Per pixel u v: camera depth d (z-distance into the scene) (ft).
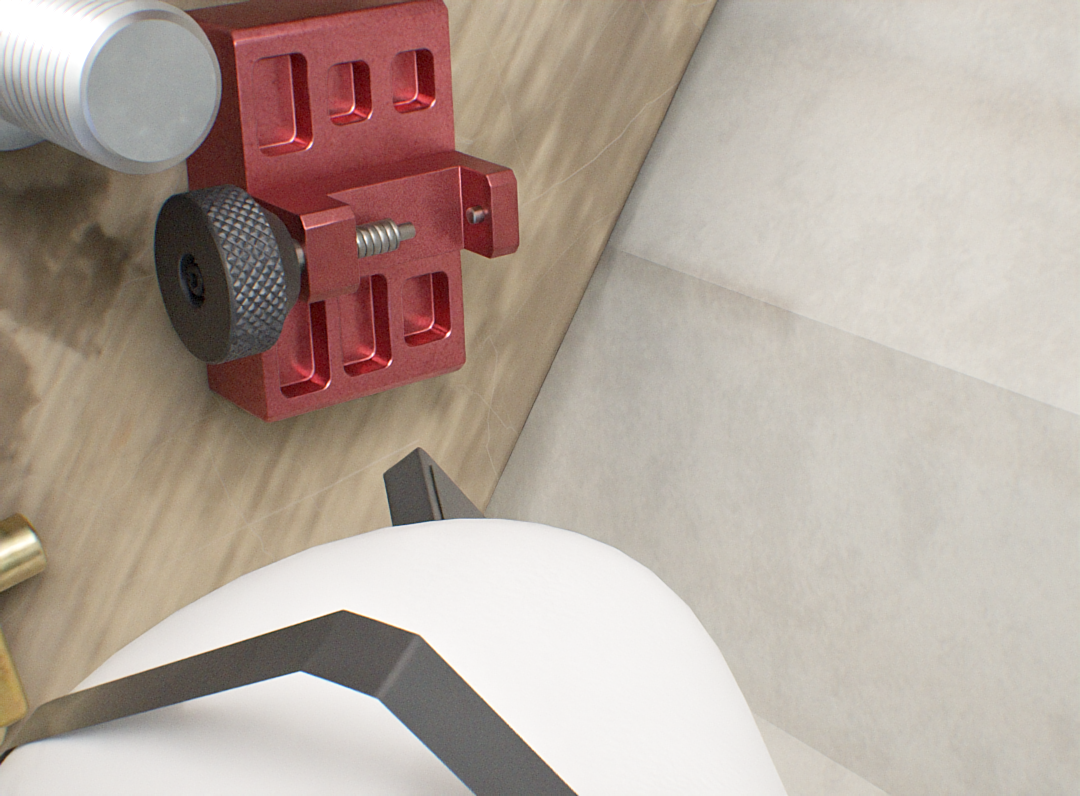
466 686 0.355
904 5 1.142
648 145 1.189
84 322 1.006
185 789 0.422
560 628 0.450
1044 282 1.012
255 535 1.100
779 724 1.181
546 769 0.365
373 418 1.125
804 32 1.194
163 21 0.754
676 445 1.228
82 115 0.749
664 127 1.256
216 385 1.047
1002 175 1.053
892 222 1.097
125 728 0.457
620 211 1.191
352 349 1.043
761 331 1.152
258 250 0.887
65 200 0.982
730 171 1.201
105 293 1.008
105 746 0.456
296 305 1.016
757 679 1.192
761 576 1.178
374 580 0.471
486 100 1.110
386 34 0.985
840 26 1.174
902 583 1.084
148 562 1.065
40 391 1.002
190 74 0.767
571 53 1.135
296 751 0.417
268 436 1.088
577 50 1.137
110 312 1.012
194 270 0.908
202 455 1.067
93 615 1.055
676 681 0.447
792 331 1.131
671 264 1.212
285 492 1.104
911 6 1.138
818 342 1.115
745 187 1.188
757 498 1.172
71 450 1.021
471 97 1.104
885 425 1.080
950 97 1.096
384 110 0.996
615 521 1.287
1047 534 0.998
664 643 0.462
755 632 1.188
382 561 0.479
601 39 1.145
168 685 0.420
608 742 0.410
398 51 0.991
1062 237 1.013
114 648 1.068
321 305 1.010
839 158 1.141
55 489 1.022
